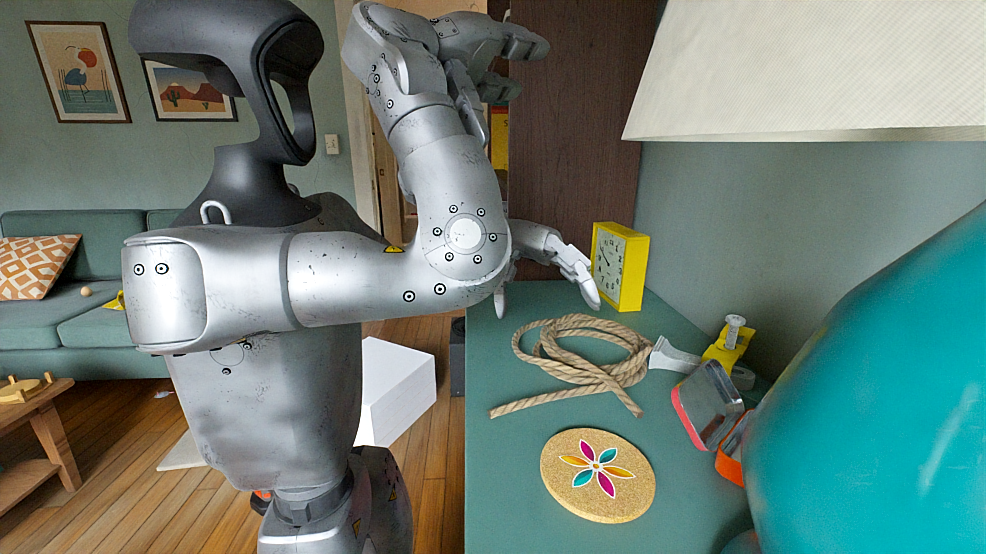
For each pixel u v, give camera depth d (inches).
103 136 89.43
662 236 30.07
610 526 11.09
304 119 15.29
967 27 2.19
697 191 25.39
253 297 9.04
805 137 10.32
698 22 4.12
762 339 20.00
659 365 18.85
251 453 13.92
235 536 47.90
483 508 11.65
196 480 55.90
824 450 6.10
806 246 17.30
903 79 2.40
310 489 17.43
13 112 86.79
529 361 18.90
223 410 13.13
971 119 2.14
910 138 9.67
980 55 2.13
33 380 50.01
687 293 26.78
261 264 9.09
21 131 88.07
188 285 9.03
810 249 17.10
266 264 9.10
